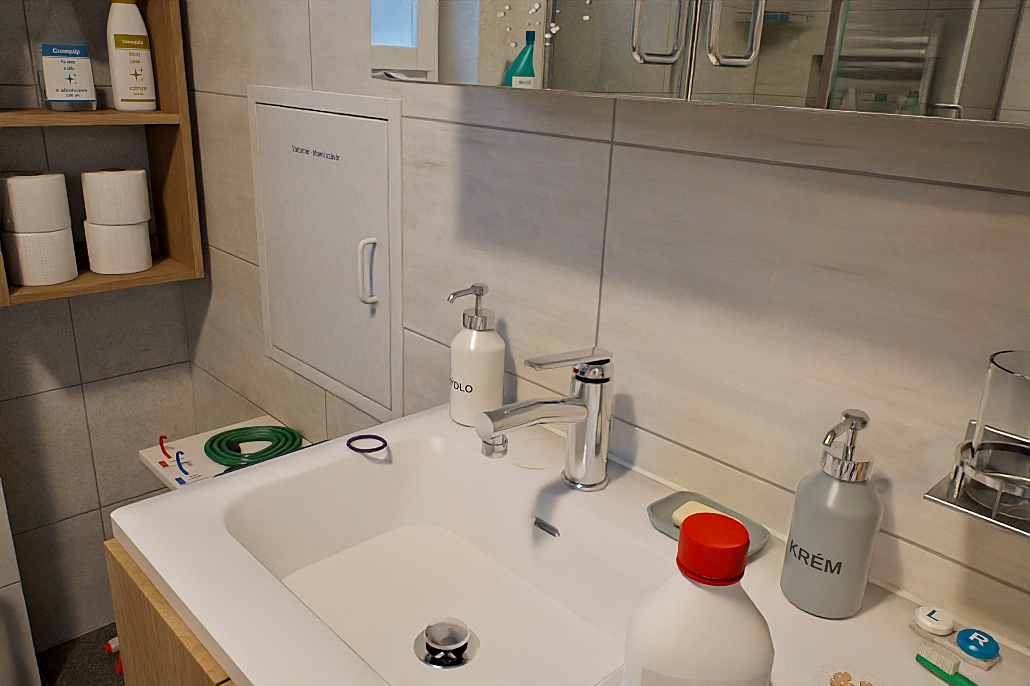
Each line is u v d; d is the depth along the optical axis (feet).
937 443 2.132
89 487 5.759
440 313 3.618
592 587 2.602
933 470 2.154
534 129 2.965
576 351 2.649
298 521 2.808
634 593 2.491
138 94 4.908
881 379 2.207
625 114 2.652
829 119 2.165
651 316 2.745
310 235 4.293
